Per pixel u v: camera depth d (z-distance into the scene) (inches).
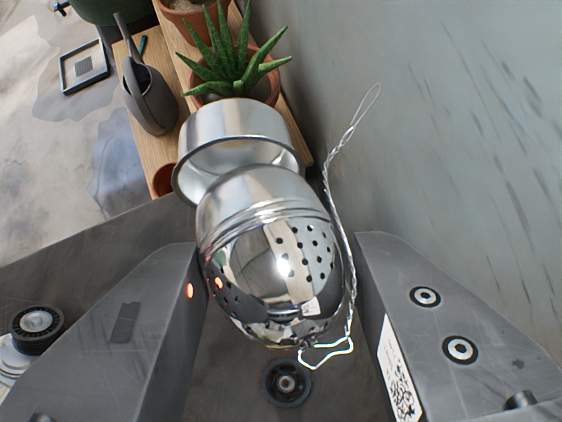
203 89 18.26
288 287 3.35
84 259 13.52
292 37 19.30
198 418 11.94
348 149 18.25
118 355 2.64
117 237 13.73
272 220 3.57
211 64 20.04
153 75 33.25
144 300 3.30
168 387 2.79
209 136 4.39
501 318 2.71
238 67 21.00
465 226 10.17
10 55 59.10
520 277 8.19
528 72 5.64
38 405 2.13
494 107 7.03
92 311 3.17
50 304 13.06
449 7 6.91
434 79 8.80
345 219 24.79
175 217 13.90
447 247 11.80
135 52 35.97
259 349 12.58
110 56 57.40
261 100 22.05
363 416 11.86
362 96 13.83
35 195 51.01
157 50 41.36
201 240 3.96
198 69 18.45
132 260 13.49
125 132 53.28
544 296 7.39
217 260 3.68
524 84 5.87
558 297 6.87
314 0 13.99
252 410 12.01
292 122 26.13
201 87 18.12
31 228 49.63
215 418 11.94
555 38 4.71
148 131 37.41
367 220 19.88
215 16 23.89
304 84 21.10
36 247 48.84
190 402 12.10
